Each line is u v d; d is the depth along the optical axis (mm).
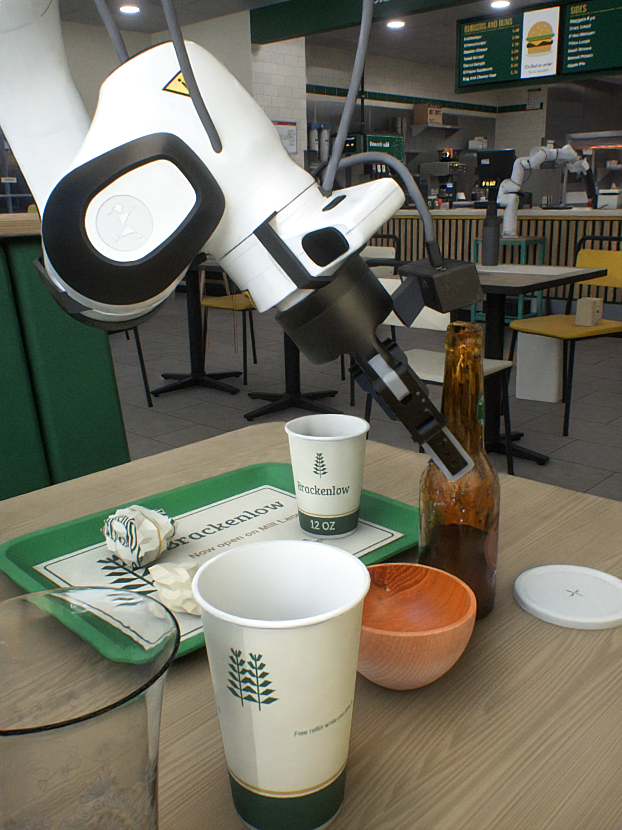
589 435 3540
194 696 527
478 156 6566
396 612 579
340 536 753
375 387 516
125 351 5683
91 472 1453
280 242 502
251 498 858
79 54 7915
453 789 441
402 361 558
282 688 374
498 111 12336
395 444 3471
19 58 547
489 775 451
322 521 745
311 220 502
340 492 736
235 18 7588
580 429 3630
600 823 415
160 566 626
